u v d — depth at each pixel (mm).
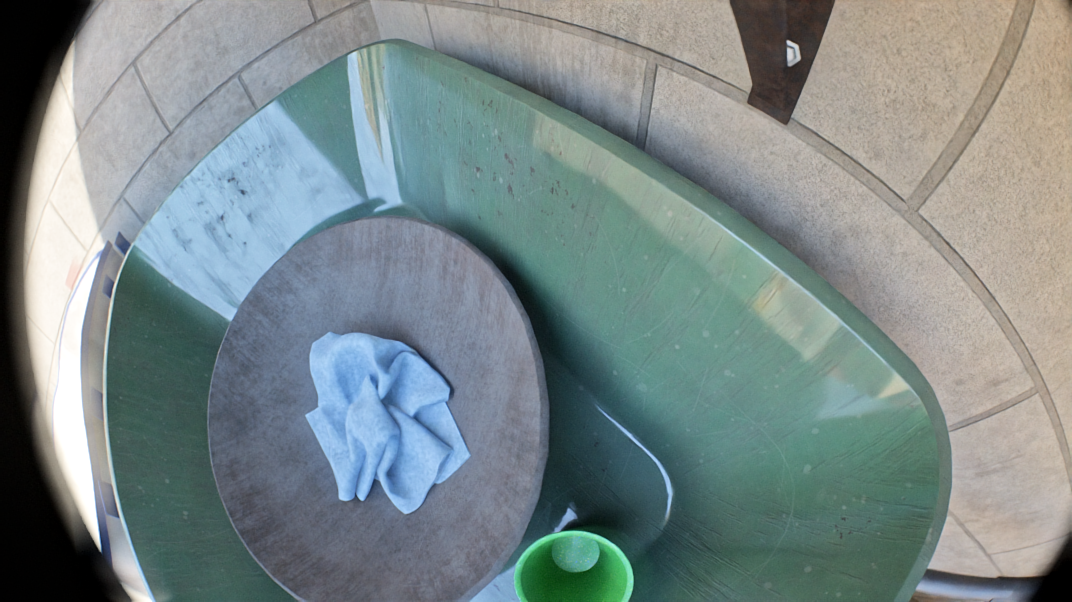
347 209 454
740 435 221
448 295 350
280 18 374
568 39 263
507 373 294
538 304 343
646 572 225
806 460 175
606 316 273
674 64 211
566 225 259
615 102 278
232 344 257
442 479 277
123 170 199
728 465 237
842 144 156
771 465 200
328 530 214
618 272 241
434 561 203
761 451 209
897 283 169
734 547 186
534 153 248
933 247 134
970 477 138
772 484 195
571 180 234
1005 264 89
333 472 276
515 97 237
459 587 166
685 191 183
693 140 245
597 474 303
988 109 67
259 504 186
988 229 94
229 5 256
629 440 322
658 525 272
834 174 172
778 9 76
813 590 102
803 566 125
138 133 208
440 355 351
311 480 253
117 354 108
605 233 234
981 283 109
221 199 290
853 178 162
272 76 444
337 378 309
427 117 348
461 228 399
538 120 230
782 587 121
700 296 199
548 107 228
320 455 282
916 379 118
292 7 379
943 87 85
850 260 195
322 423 305
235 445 210
